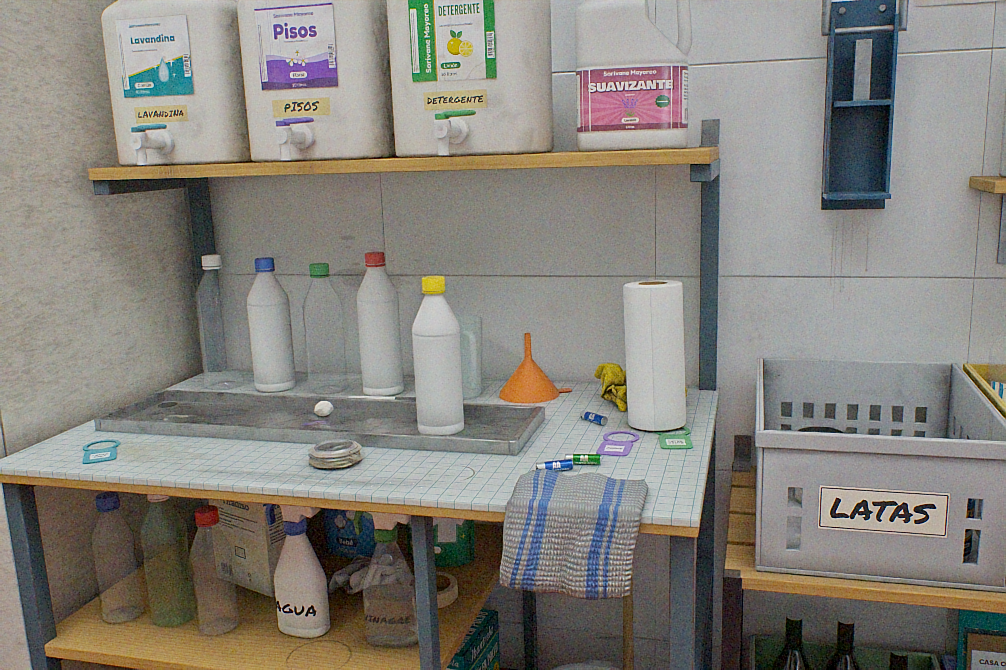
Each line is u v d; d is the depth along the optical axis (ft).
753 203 5.094
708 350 5.181
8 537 4.644
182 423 4.705
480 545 5.589
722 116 5.036
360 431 4.460
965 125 4.730
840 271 5.051
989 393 4.311
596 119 4.471
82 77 5.048
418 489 3.874
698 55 4.999
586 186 5.319
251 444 4.549
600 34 4.379
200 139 4.773
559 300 5.513
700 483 3.832
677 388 4.481
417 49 4.355
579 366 5.571
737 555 4.178
